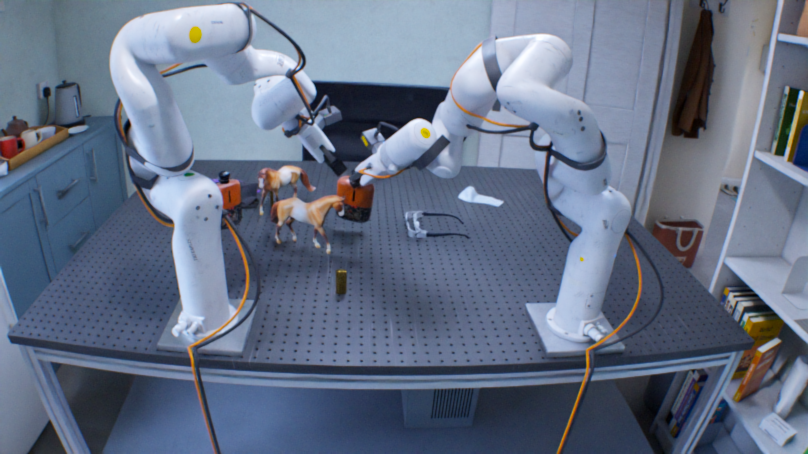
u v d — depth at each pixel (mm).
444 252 1368
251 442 1384
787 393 1179
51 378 961
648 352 998
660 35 2268
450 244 1413
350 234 1431
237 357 922
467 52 2409
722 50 2623
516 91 768
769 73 1181
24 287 1562
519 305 1152
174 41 659
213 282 916
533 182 1927
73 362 910
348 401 1590
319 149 1181
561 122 777
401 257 1329
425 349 992
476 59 885
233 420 1456
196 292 906
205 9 696
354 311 1095
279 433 1432
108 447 1254
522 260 1352
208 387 1574
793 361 1333
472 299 1166
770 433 1153
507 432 1496
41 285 1686
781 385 1353
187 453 1303
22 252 1554
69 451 1033
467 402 1469
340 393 1621
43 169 1677
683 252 2970
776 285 1263
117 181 2406
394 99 2273
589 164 823
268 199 1622
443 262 1318
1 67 1793
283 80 1016
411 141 1073
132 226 1380
